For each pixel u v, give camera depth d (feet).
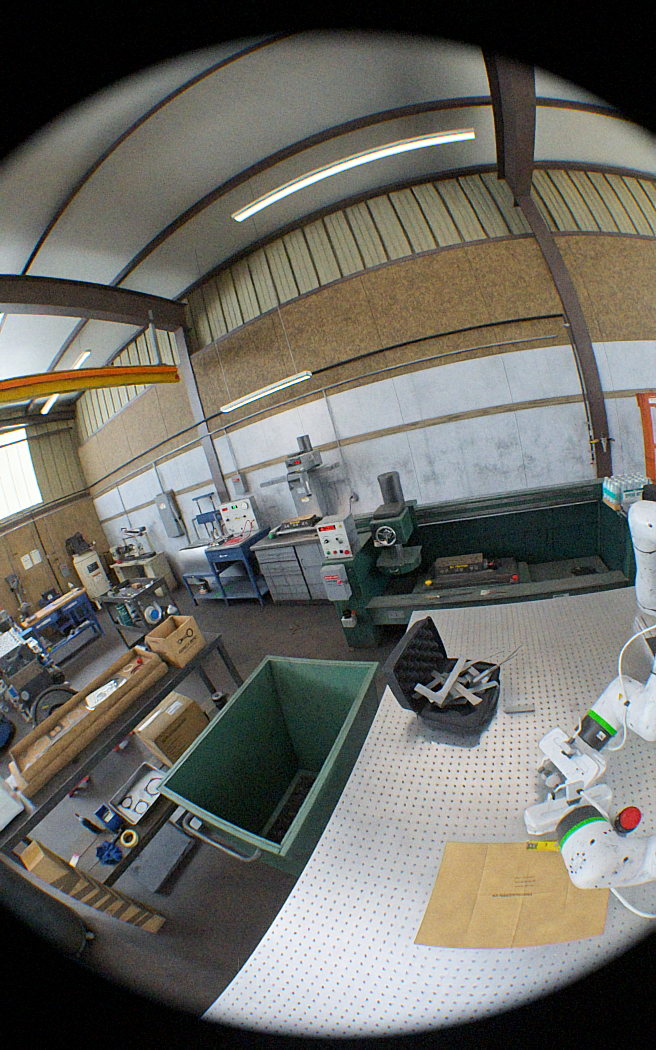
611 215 5.134
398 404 11.163
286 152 5.201
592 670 2.797
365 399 11.511
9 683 6.084
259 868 3.412
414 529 9.950
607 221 5.381
